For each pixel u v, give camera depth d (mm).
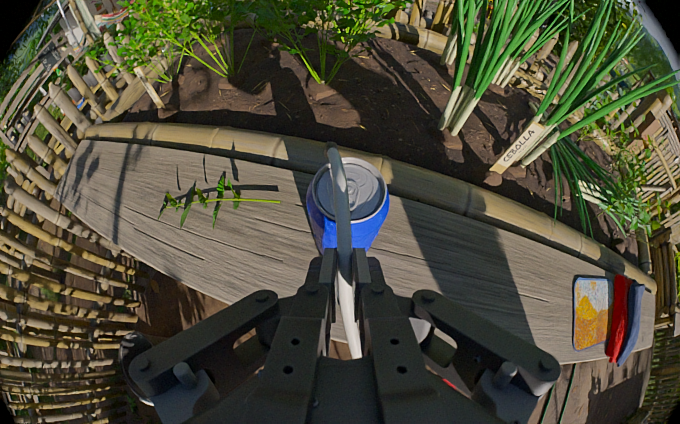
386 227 285
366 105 411
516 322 244
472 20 185
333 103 413
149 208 284
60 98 245
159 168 309
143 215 279
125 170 309
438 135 381
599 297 248
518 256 277
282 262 266
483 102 444
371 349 53
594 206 367
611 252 293
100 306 623
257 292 81
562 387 788
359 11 165
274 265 264
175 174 305
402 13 582
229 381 62
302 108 403
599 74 127
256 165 311
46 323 287
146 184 298
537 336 236
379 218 166
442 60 463
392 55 495
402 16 588
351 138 387
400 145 383
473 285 262
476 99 285
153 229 272
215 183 300
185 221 279
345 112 401
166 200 289
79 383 629
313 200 164
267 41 494
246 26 589
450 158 372
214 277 255
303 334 56
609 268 286
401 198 300
